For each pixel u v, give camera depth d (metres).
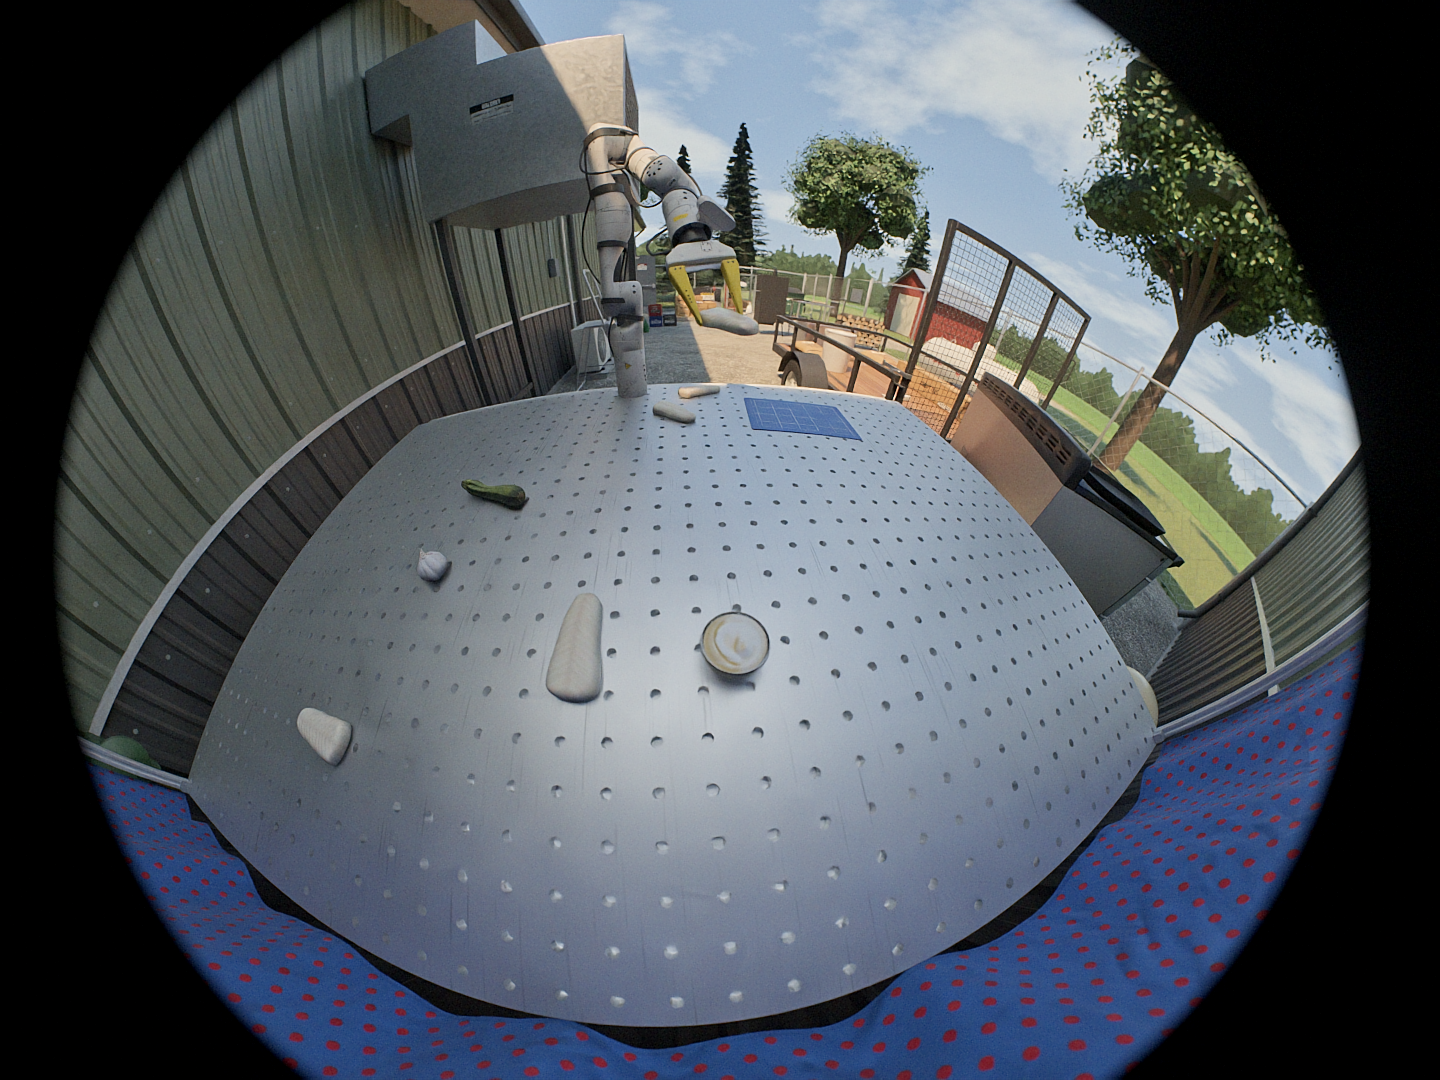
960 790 0.218
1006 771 0.220
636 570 0.406
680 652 0.332
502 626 0.337
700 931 0.152
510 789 0.223
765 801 0.232
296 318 0.359
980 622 0.359
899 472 0.615
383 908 0.097
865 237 8.981
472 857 0.165
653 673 0.314
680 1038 0.146
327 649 0.266
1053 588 0.403
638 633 0.345
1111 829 0.119
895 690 0.302
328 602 0.319
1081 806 0.163
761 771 0.251
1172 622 1.107
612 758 0.253
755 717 0.287
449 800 0.196
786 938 0.150
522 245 1.813
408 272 0.817
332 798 0.148
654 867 0.189
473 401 1.681
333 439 0.683
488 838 0.182
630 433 0.668
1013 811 0.188
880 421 0.820
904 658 0.335
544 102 0.361
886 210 7.034
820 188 6.829
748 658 0.296
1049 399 1.325
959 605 0.380
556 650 0.302
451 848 0.165
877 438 0.725
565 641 0.309
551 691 0.274
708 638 0.310
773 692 0.304
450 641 0.314
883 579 0.410
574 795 0.225
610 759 0.252
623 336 0.684
